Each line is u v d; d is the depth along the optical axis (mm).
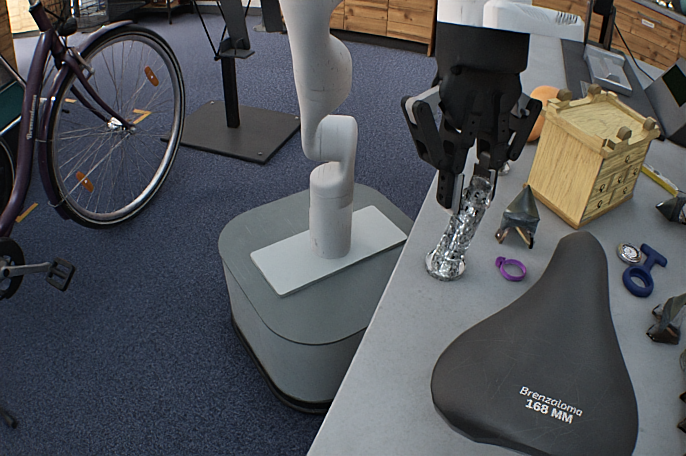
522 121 389
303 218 1212
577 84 821
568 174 494
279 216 1215
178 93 1688
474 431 272
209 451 1024
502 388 282
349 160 919
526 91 794
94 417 1049
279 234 1164
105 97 2465
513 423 260
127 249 1530
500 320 340
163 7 3469
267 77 2615
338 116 916
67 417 1032
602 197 502
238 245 1129
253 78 2604
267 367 1121
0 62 1352
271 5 1821
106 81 2654
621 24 2249
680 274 453
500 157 392
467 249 431
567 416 260
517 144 393
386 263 1101
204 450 1025
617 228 512
